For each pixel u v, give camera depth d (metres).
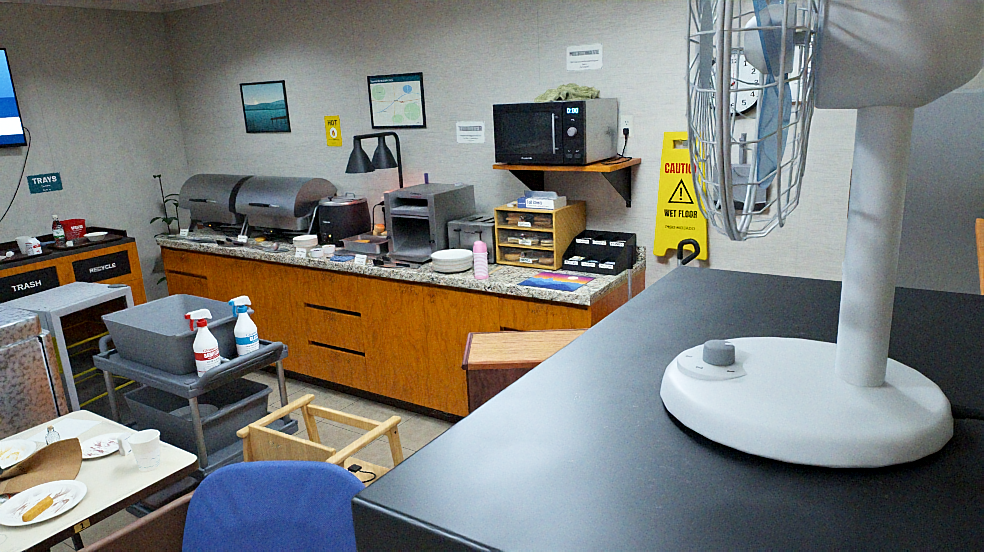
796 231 3.224
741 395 0.474
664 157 3.435
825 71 0.411
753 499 0.400
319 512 1.636
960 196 1.840
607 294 3.290
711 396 0.479
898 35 0.386
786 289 0.787
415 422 3.961
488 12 3.836
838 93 0.420
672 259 3.596
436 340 3.746
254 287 4.537
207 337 2.541
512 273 3.562
